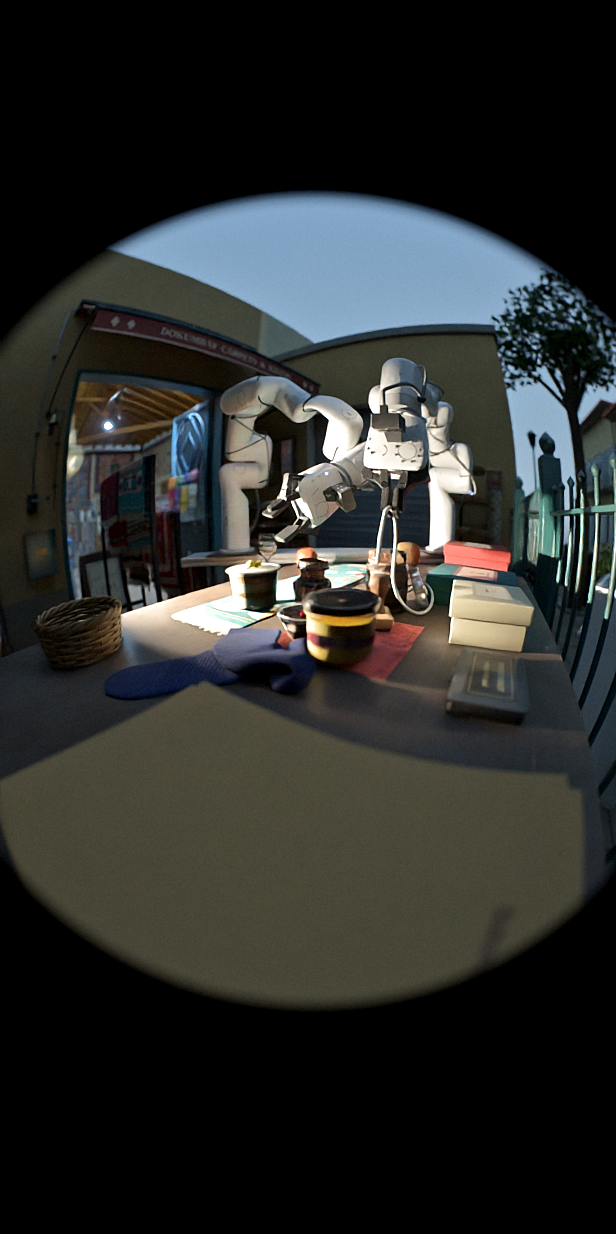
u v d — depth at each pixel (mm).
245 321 2831
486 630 354
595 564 363
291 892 74
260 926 56
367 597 336
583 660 663
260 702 269
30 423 1247
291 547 3360
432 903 61
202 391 2811
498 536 2352
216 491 3407
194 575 1424
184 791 123
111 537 1444
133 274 1218
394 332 2265
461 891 63
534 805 94
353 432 581
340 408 569
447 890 65
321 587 522
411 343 2268
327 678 312
